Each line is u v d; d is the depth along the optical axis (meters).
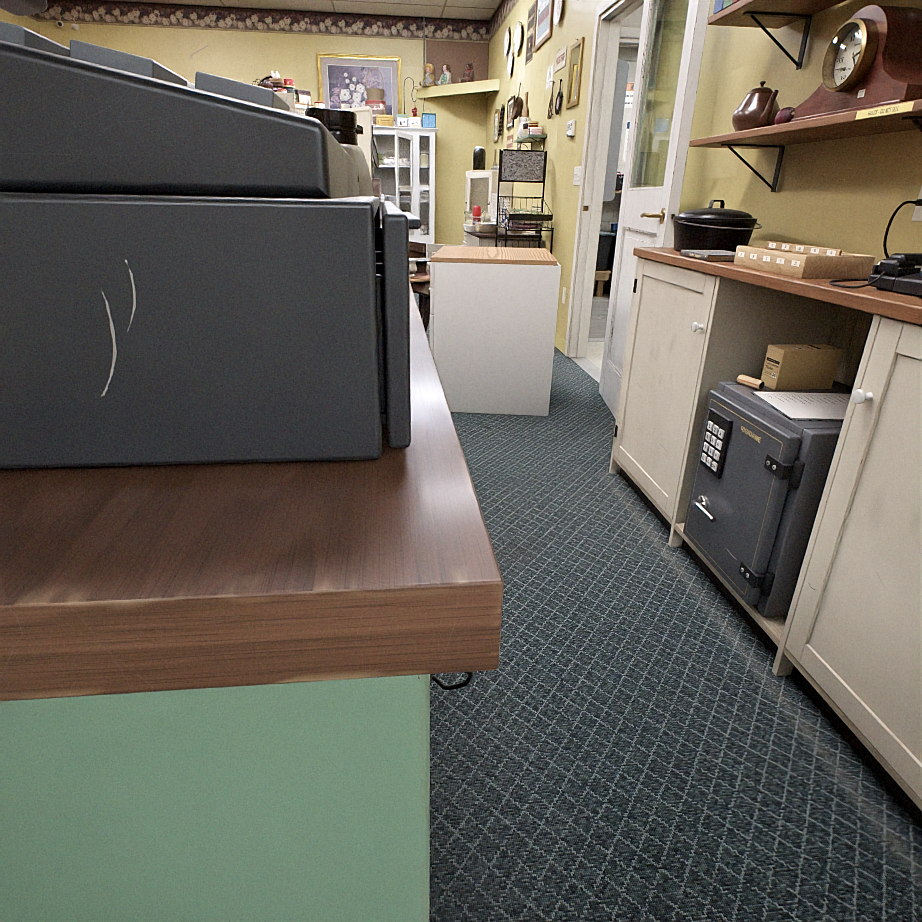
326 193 0.248
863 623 1.215
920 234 1.508
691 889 1.026
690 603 1.755
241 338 0.231
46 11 6.752
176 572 0.187
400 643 0.191
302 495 0.236
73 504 0.226
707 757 1.270
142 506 0.225
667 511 2.049
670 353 2.012
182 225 0.214
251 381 0.238
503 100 6.571
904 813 1.162
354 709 0.226
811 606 1.355
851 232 1.731
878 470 1.168
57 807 0.229
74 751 0.219
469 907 0.993
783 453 1.407
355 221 0.219
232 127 0.234
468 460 2.675
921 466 1.073
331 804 0.244
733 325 1.751
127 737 0.219
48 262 0.214
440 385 0.377
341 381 0.242
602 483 2.485
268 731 0.225
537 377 3.156
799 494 1.416
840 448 1.256
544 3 4.823
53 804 0.228
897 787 1.184
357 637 0.188
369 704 0.225
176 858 0.247
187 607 0.177
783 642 1.457
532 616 1.687
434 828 1.116
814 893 1.024
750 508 1.542
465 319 3.063
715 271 1.684
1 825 0.229
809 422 1.425
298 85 7.286
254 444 0.249
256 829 0.245
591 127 3.851
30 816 0.229
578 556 1.974
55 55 0.222
